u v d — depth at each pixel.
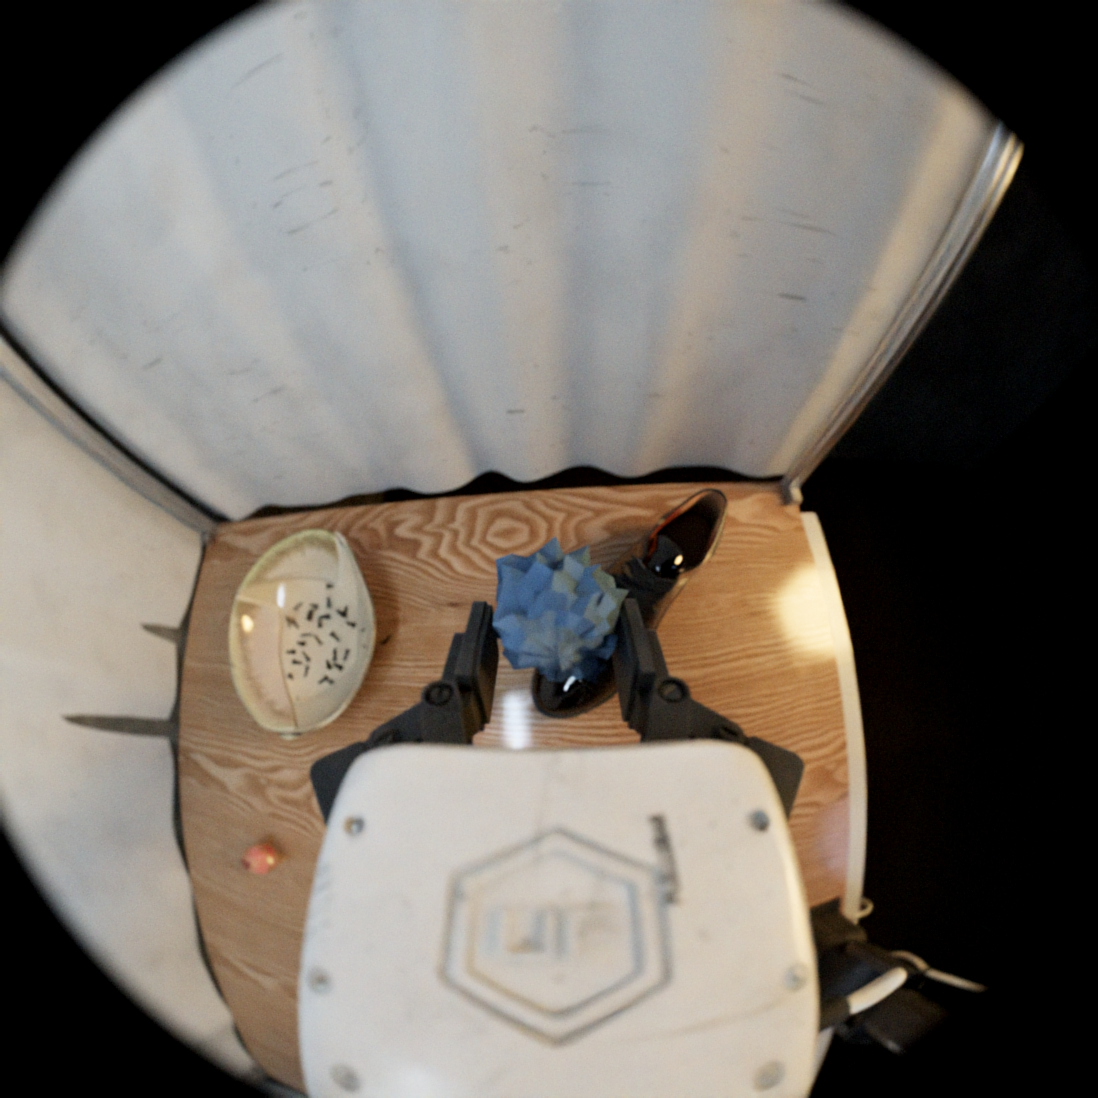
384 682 0.403
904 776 0.834
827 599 0.419
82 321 0.137
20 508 0.142
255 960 0.221
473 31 0.070
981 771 0.750
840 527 1.228
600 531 0.467
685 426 0.419
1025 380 0.674
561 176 0.173
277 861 0.294
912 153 0.087
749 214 0.181
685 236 0.200
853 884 0.262
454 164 0.152
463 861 0.054
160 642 0.388
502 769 0.072
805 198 0.158
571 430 0.435
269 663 0.389
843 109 0.084
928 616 1.055
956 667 0.956
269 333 0.245
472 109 0.118
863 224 0.160
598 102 0.123
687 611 0.422
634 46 0.083
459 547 0.466
